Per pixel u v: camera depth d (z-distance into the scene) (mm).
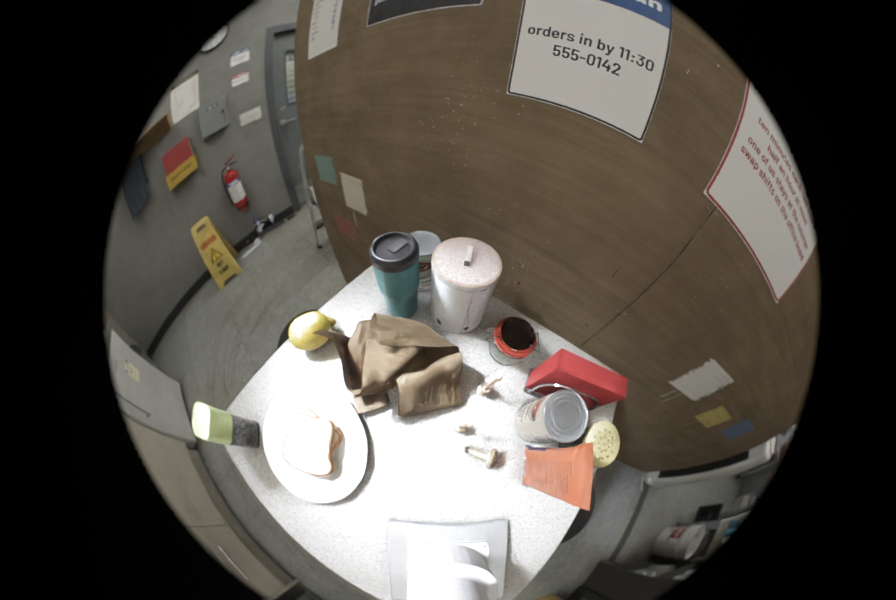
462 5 117
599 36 89
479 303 360
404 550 169
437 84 259
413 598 75
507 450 310
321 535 154
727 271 161
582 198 280
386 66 257
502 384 385
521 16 111
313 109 429
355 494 226
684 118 101
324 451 240
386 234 333
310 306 1205
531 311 512
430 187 437
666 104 107
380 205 579
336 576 274
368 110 360
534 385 358
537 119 235
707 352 246
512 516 233
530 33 132
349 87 326
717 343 220
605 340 422
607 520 591
